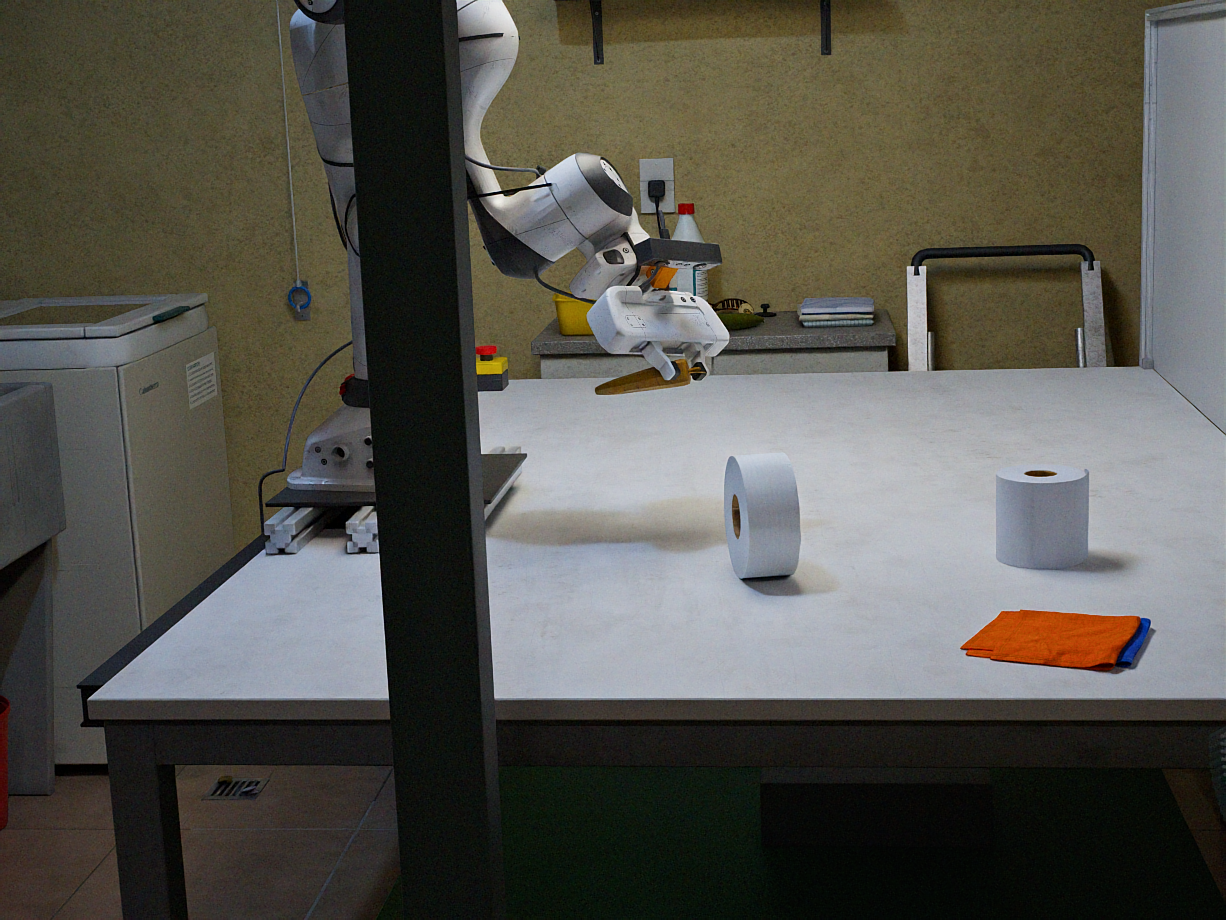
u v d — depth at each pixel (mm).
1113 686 1684
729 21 4052
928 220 4096
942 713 1674
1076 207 4060
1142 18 3968
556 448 2884
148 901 1813
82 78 4214
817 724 1700
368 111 554
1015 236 4085
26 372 3693
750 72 4069
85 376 3683
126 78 4204
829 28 4030
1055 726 1675
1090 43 3989
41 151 4257
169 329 3956
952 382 3341
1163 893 2593
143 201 4257
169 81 4196
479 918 603
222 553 4285
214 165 4225
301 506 2364
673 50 4076
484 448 2907
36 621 3694
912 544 2216
